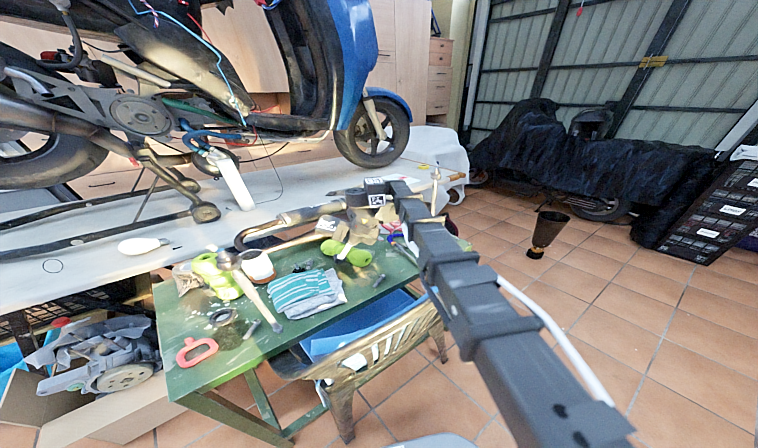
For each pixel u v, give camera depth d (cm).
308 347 75.8
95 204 97.9
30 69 61.4
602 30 197.2
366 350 49.4
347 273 72.4
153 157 75.3
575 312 135.5
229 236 81.1
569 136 195.7
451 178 132.8
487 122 299.6
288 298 58.5
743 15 152.7
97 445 86.4
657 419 91.9
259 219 91.5
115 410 70.5
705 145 188.4
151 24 61.8
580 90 224.5
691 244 167.8
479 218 232.9
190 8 69.0
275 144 200.3
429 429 89.7
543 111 230.5
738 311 135.2
